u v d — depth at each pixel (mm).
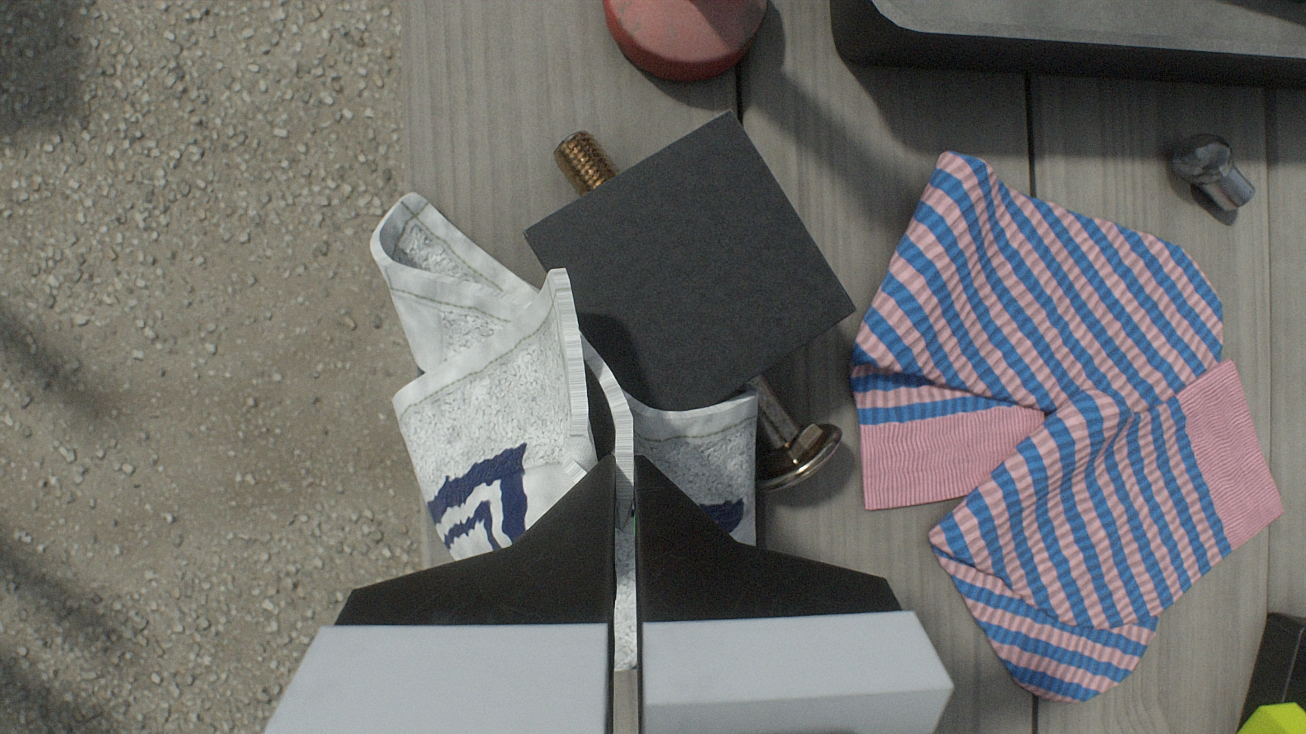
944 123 250
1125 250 258
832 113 244
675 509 105
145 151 979
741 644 69
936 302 233
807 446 214
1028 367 250
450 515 181
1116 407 233
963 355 244
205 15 988
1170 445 263
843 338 247
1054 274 252
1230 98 268
